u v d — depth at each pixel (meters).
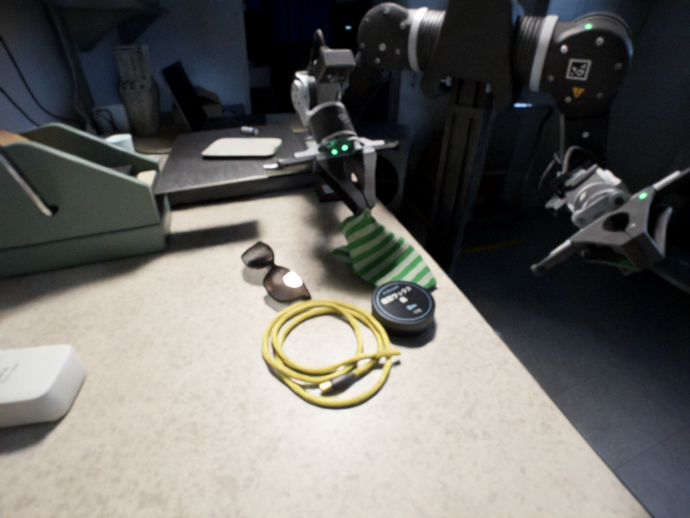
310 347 0.376
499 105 0.468
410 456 0.278
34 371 0.279
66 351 0.299
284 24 7.066
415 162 2.673
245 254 0.478
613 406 1.228
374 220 0.439
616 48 0.365
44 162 0.382
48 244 0.437
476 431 0.297
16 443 0.264
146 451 0.267
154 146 0.960
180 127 1.138
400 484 0.258
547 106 1.732
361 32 0.534
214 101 1.374
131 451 0.266
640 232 0.216
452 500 0.248
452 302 0.443
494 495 0.250
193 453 0.270
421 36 0.485
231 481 0.254
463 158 0.565
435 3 2.022
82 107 1.035
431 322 0.403
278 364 0.339
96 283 0.445
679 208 2.011
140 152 0.903
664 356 1.435
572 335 1.546
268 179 0.668
